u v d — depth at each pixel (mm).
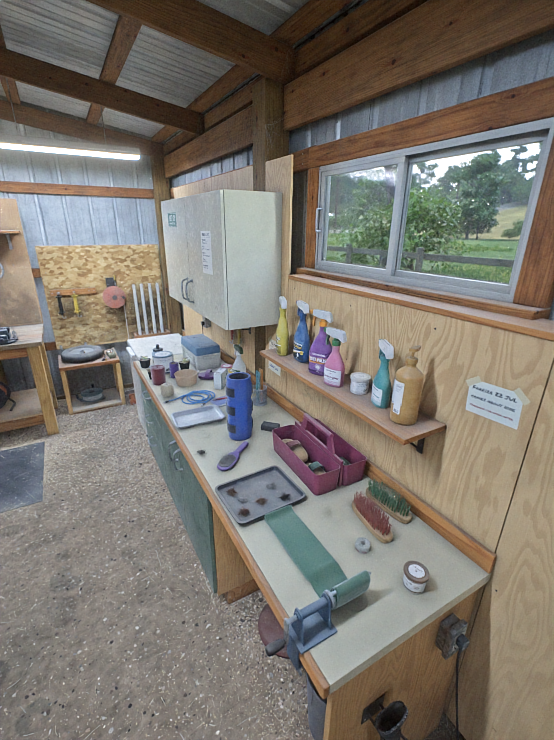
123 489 2728
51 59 2301
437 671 1232
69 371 4090
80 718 1463
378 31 1263
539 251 987
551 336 869
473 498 1135
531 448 958
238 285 1806
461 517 1186
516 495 1014
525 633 1061
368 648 914
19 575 2052
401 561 1153
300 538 1216
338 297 1534
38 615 1845
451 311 1086
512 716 1147
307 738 1413
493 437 1044
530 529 997
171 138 3643
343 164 1577
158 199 3807
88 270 3812
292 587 1067
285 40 1666
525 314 997
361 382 1355
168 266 2619
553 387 888
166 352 2609
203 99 2477
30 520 2434
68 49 2139
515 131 992
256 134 1879
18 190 3351
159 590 1977
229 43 1579
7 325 3514
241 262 1775
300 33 1599
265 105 1768
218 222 1694
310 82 1608
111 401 3987
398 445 1377
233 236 1715
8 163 3293
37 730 1427
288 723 1455
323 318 1470
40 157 3383
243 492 1438
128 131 3659
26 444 3271
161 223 3894
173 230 2354
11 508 2531
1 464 2991
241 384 1681
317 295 1660
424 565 1072
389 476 1434
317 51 1592
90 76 2469
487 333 1008
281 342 1744
